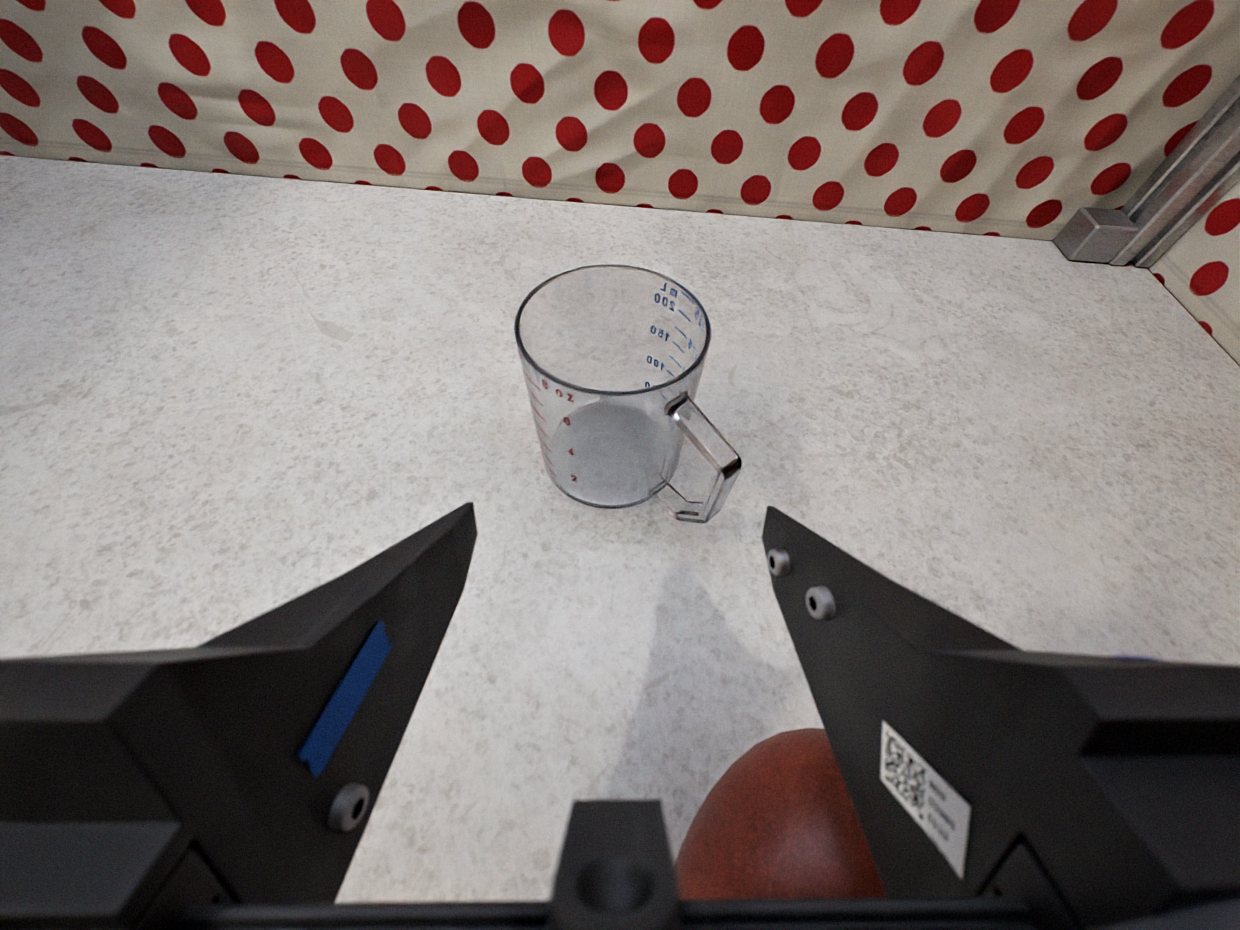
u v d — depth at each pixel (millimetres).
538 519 210
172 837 50
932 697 69
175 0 281
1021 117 305
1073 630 194
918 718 72
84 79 317
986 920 54
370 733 84
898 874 78
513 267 313
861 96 301
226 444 223
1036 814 53
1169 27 267
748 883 105
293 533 200
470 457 226
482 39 288
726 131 321
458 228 335
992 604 198
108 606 180
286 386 245
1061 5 263
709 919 53
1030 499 229
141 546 193
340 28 288
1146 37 271
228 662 56
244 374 248
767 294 310
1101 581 207
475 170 350
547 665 176
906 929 52
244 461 218
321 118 328
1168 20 265
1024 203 347
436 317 281
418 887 140
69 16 290
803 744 126
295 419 233
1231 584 209
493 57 295
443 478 219
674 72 296
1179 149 310
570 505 214
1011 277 336
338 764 77
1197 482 241
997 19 269
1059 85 291
